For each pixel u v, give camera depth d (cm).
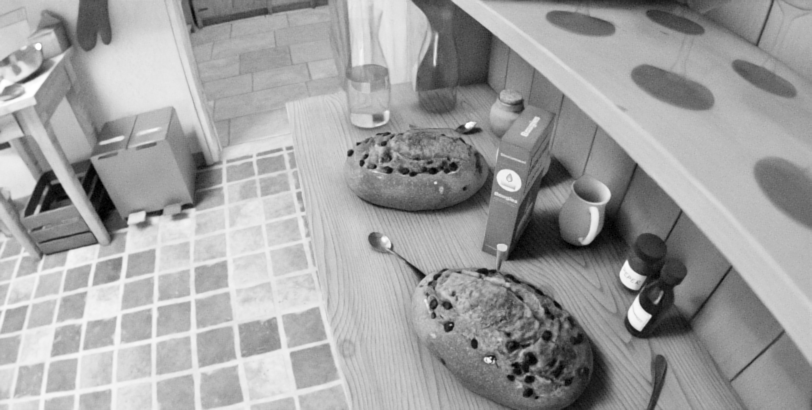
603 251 66.8
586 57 31.3
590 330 56.6
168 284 174.6
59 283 172.3
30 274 175.3
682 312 57.0
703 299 52.6
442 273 55.9
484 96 101.5
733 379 49.1
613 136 26.8
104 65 179.5
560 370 45.3
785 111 27.0
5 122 132.6
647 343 54.5
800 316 15.2
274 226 199.6
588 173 74.7
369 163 71.6
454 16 92.1
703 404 47.1
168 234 195.9
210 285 174.8
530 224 71.3
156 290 172.2
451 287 52.6
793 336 15.6
